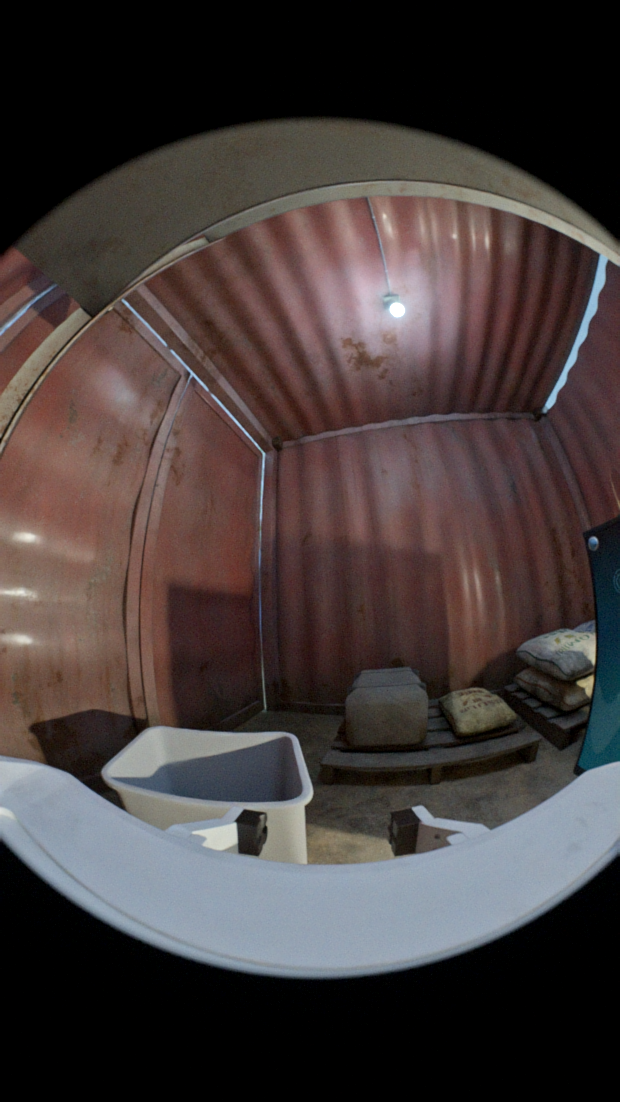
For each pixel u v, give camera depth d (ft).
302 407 6.109
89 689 1.857
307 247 1.986
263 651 6.026
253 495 6.819
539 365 3.492
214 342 3.829
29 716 0.916
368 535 6.237
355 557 6.127
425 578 5.471
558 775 1.106
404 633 5.397
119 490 2.821
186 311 2.900
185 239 0.214
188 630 3.888
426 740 2.866
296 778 1.219
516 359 3.646
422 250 1.792
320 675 5.659
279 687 5.875
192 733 1.516
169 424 3.687
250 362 4.506
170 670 3.279
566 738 1.546
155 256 0.230
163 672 3.133
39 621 1.457
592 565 1.625
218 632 4.653
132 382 2.744
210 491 5.023
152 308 2.360
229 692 4.551
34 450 1.428
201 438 4.672
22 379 0.192
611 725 0.771
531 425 5.281
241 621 5.584
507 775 1.680
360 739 2.930
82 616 2.069
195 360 3.866
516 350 3.402
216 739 1.545
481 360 4.023
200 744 1.496
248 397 5.617
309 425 6.855
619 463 2.448
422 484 6.095
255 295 2.910
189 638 3.835
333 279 2.682
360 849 1.180
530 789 1.190
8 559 1.165
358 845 1.246
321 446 7.293
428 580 5.445
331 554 6.420
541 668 2.850
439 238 1.452
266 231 1.600
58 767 0.885
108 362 2.172
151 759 1.208
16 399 0.197
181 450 4.169
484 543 5.227
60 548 1.848
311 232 1.694
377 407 6.110
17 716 0.759
